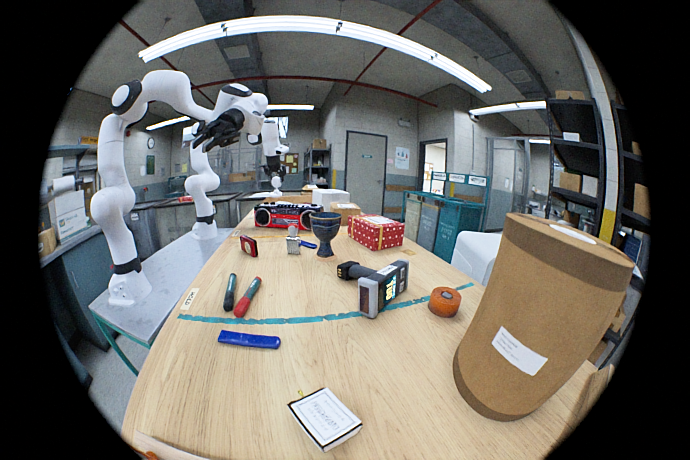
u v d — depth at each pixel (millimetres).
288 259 592
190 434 67
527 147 2343
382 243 695
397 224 718
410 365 233
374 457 94
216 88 2989
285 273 506
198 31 732
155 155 3531
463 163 3359
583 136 581
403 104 3954
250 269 506
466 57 1750
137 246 1275
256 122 446
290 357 246
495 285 171
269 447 95
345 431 111
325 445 92
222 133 366
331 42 2023
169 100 317
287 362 235
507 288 144
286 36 1754
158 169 3831
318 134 5819
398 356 254
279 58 2384
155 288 433
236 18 891
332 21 1121
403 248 723
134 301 318
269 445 98
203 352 208
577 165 760
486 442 69
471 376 156
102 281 533
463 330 291
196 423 88
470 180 2081
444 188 3641
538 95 1397
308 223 883
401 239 739
